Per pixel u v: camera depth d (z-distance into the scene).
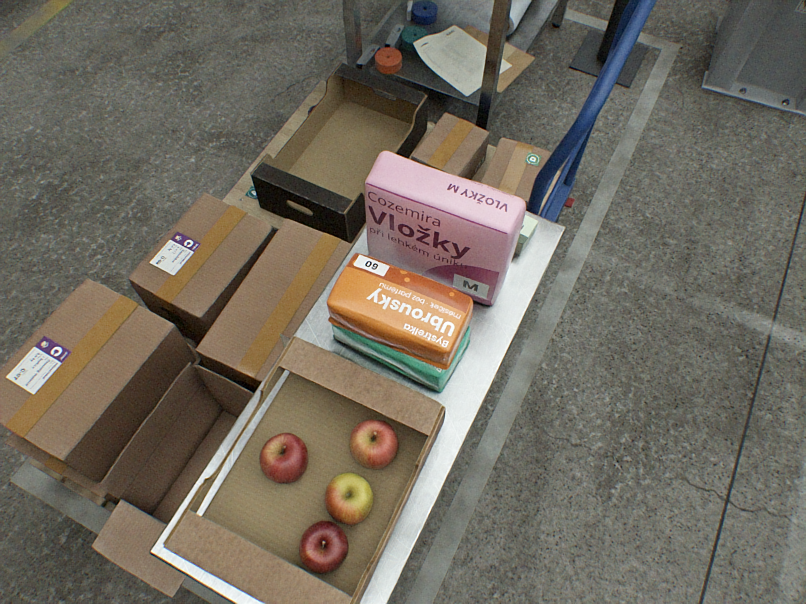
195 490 0.909
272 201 1.797
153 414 1.316
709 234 2.087
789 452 1.738
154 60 2.461
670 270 2.018
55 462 1.362
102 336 1.308
